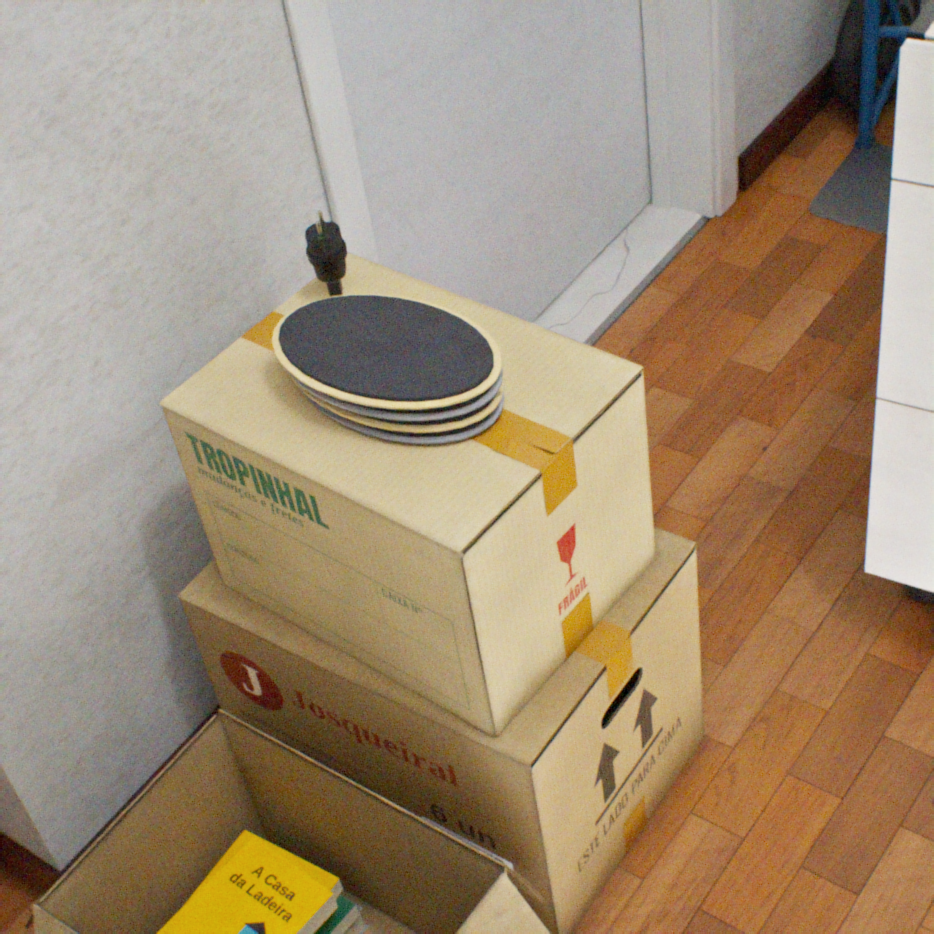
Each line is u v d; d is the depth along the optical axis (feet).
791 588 6.877
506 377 5.000
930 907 5.732
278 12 5.458
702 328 8.189
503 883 5.066
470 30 7.043
